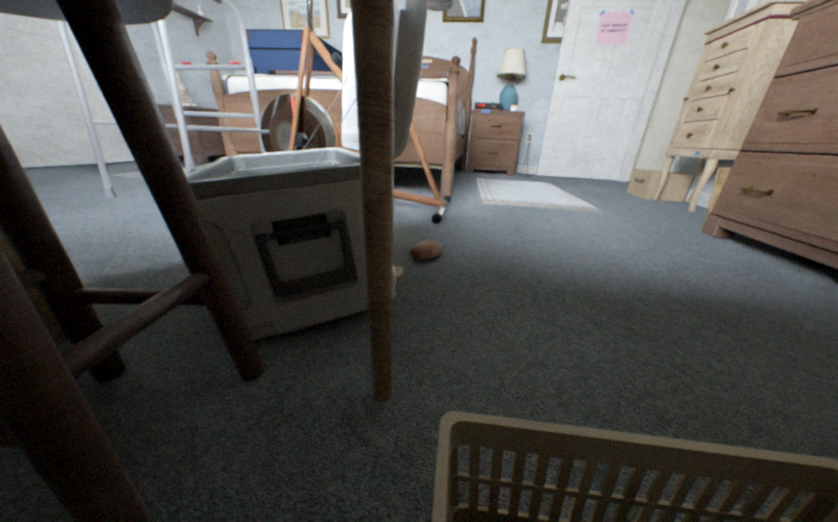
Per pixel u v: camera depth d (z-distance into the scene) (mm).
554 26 2896
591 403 412
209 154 2822
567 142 3098
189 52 2998
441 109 1584
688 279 828
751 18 1423
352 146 720
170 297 285
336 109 1669
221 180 383
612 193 2314
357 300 536
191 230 310
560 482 242
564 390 431
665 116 3066
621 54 2745
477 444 238
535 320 598
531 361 485
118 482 223
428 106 1588
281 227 443
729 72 1515
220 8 3285
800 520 229
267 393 401
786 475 217
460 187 2214
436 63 3137
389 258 312
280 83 1676
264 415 370
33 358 177
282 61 1772
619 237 1184
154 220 1090
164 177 281
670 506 238
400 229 1138
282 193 416
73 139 2220
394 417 376
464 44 3092
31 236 306
